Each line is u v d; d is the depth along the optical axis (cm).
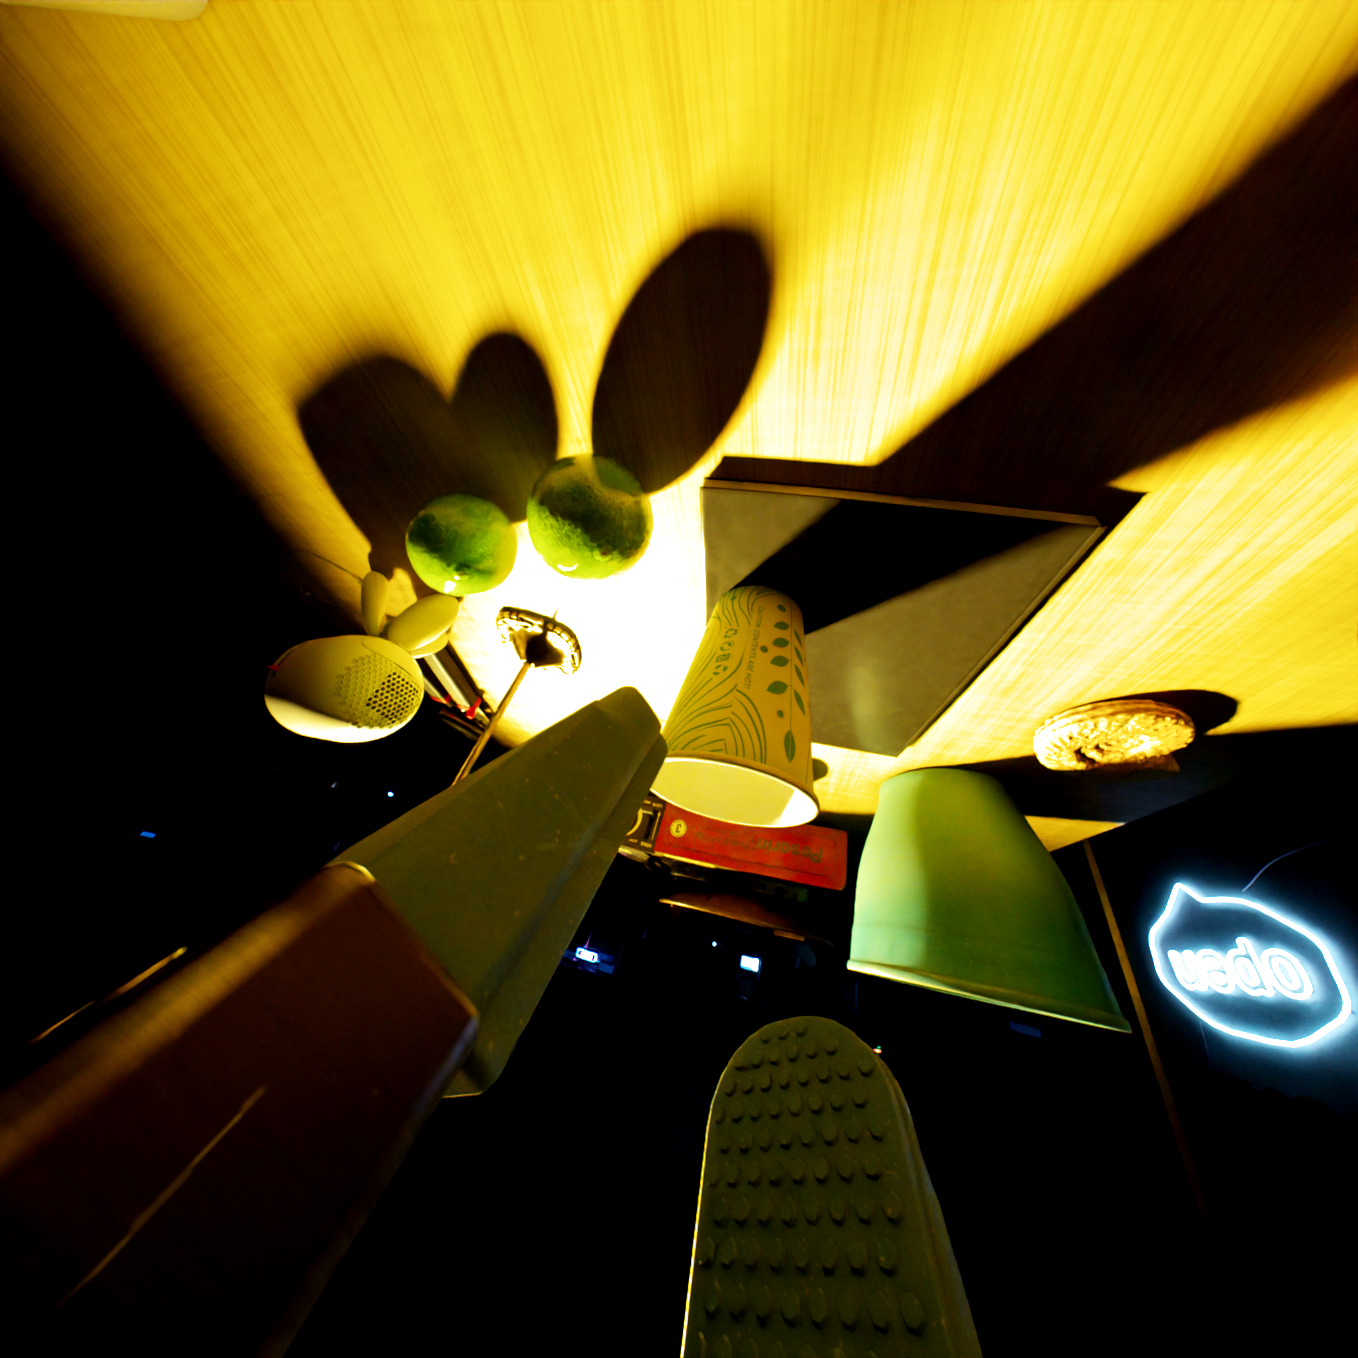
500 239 12.3
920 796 32.0
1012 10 7.0
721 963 623.4
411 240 12.8
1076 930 23.0
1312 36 6.3
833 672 25.0
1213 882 74.9
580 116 9.7
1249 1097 63.2
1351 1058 52.0
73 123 11.9
